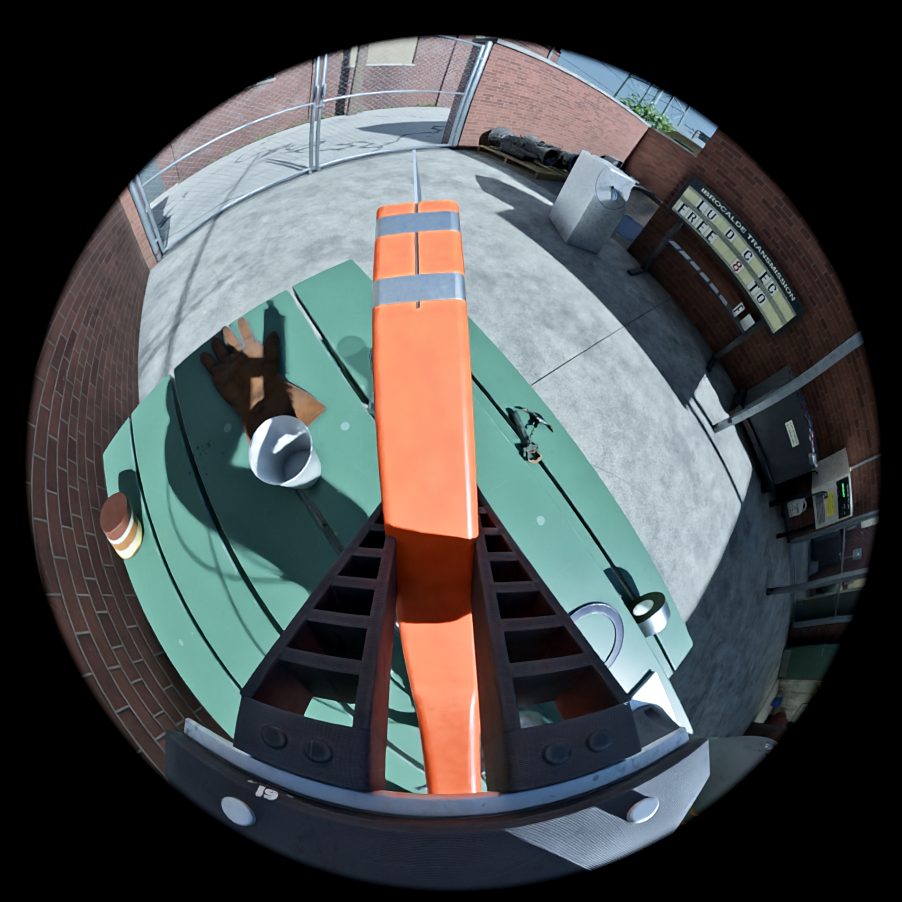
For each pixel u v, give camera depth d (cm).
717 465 151.4
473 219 167.1
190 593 30.7
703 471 146.4
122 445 32.1
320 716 30.1
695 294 171.1
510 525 42.5
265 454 33.2
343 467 40.5
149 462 33.6
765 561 146.9
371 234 147.2
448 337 6.9
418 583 7.7
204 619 30.2
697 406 160.0
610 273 178.9
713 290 134.0
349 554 6.7
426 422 7.1
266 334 43.3
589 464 80.8
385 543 7.2
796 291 61.6
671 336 174.2
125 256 54.6
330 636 5.1
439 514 7.4
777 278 72.1
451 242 6.6
